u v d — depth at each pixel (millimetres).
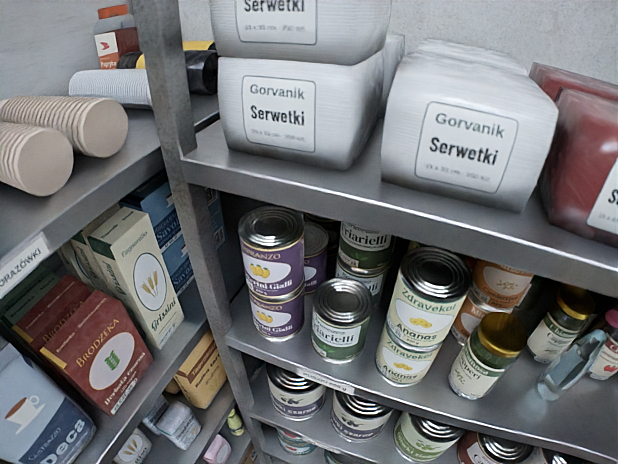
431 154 317
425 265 465
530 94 281
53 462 381
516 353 438
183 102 376
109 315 461
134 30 646
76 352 406
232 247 835
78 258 559
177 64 346
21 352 567
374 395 559
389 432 839
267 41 313
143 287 528
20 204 331
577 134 263
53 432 377
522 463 700
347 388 572
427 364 526
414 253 484
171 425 715
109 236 458
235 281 751
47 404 370
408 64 327
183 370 742
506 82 309
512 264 309
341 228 599
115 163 398
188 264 719
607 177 250
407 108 303
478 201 332
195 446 796
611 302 553
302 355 611
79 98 386
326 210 364
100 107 375
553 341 535
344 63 304
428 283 439
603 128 235
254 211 553
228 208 960
